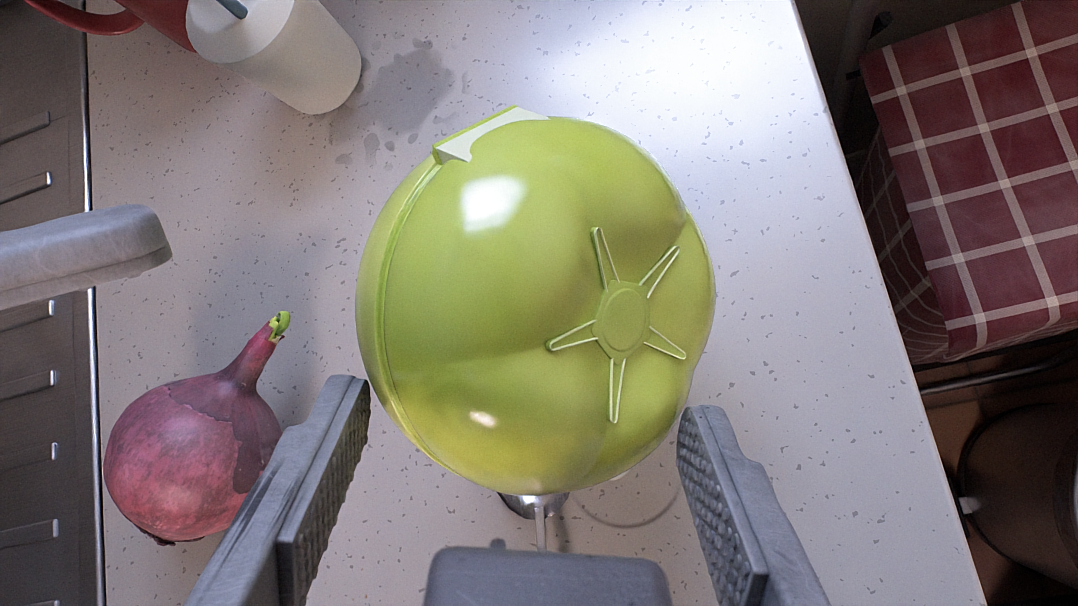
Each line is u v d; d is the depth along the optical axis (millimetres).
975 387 1056
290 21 301
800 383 278
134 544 354
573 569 90
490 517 304
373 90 363
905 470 262
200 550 342
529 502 293
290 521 139
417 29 362
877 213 629
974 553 1018
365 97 363
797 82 301
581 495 295
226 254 370
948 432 1056
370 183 353
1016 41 506
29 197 428
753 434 280
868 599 258
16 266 124
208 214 379
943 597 252
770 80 304
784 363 281
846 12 704
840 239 284
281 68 318
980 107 508
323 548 159
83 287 131
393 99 358
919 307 616
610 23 331
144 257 136
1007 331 483
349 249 349
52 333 403
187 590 340
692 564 278
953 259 494
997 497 871
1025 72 503
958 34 516
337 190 358
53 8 377
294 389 344
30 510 384
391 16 368
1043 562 800
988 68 509
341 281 347
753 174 299
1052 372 1032
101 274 132
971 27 514
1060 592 981
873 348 273
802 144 295
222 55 304
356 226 350
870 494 264
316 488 149
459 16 356
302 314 350
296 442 161
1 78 455
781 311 285
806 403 276
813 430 274
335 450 163
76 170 412
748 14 312
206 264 373
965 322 484
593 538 290
